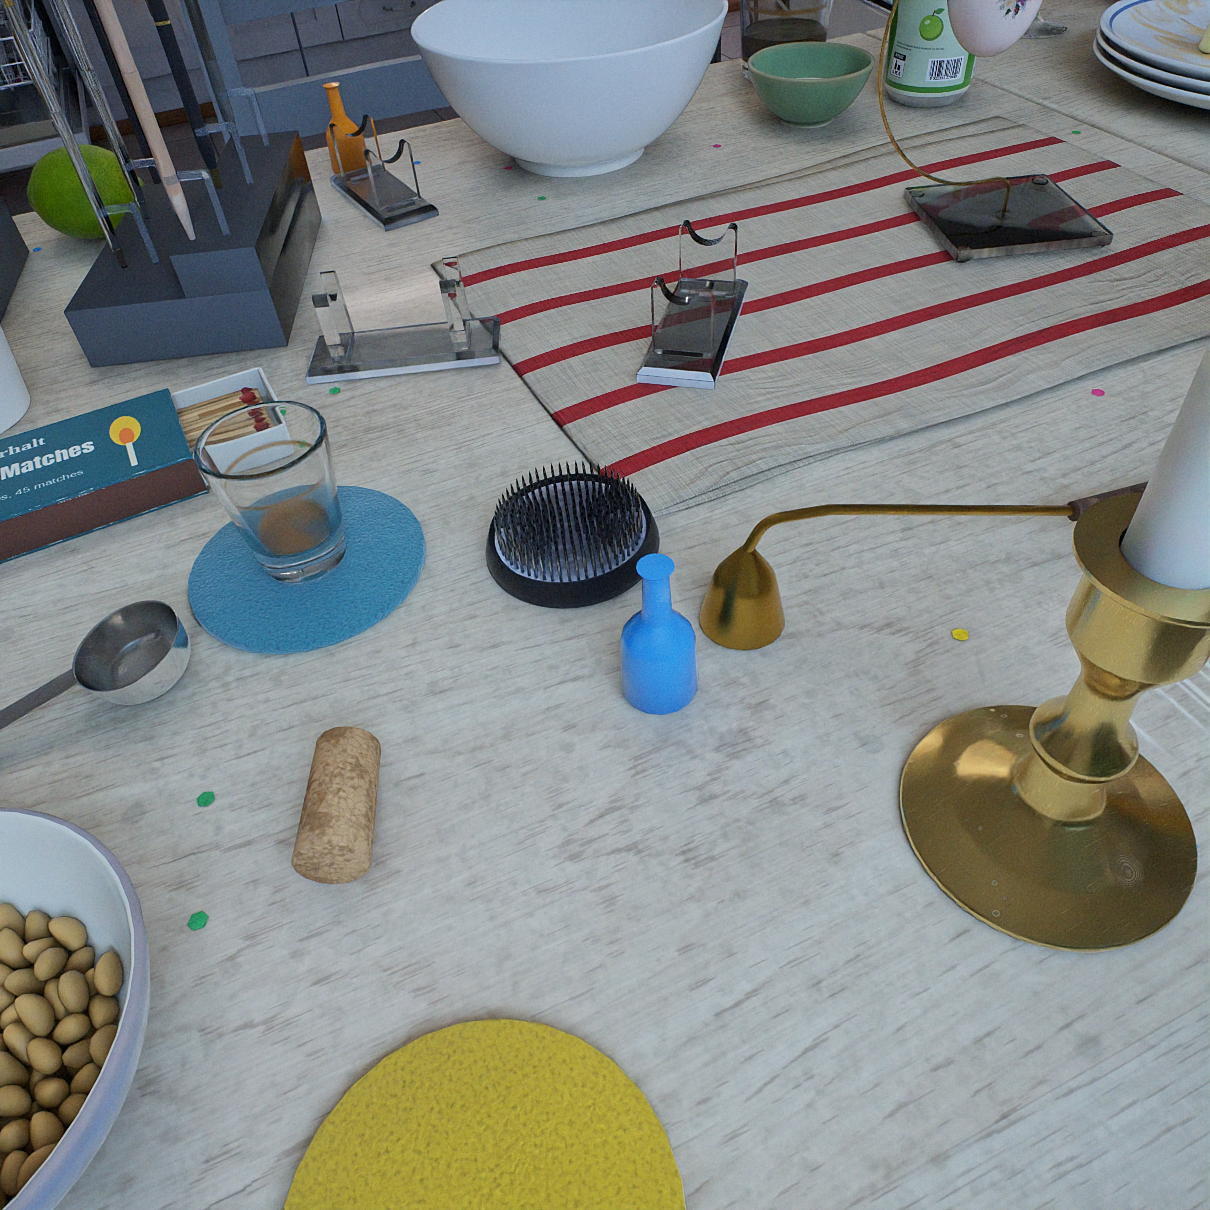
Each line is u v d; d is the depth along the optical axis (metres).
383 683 0.340
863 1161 0.225
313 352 0.495
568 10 0.704
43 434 0.430
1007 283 0.507
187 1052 0.253
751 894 0.275
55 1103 0.219
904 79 0.693
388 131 2.868
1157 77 0.649
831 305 0.503
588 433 0.436
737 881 0.278
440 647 0.351
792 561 0.371
